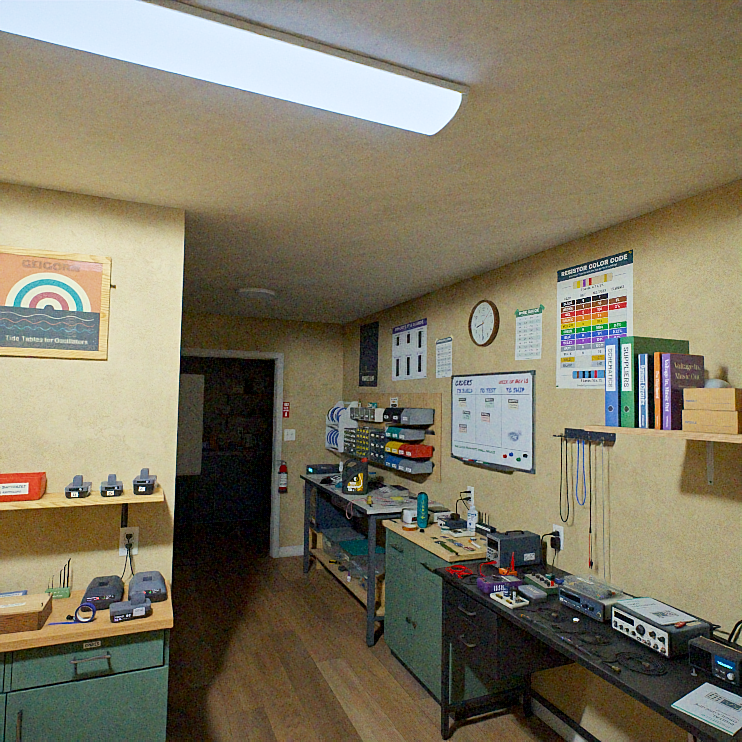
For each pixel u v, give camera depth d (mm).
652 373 1638
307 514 4858
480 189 2002
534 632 1898
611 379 1733
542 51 1208
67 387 2066
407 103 1325
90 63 1280
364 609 4025
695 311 2005
